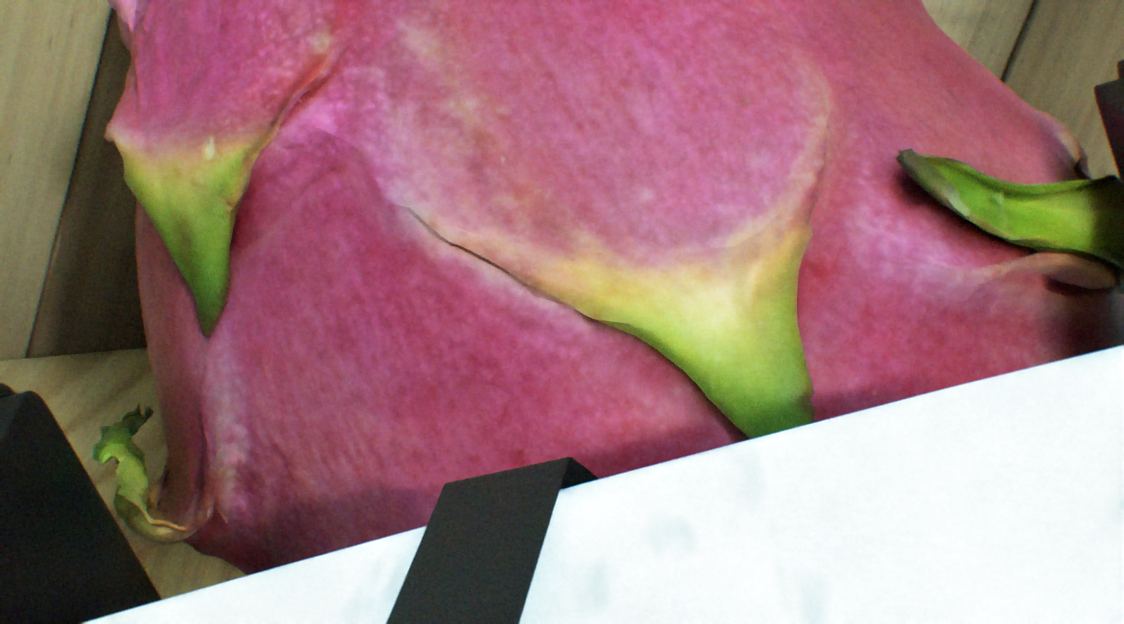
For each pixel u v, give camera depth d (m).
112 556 0.174
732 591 0.089
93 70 0.266
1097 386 0.096
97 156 0.273
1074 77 0.369
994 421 0.096
